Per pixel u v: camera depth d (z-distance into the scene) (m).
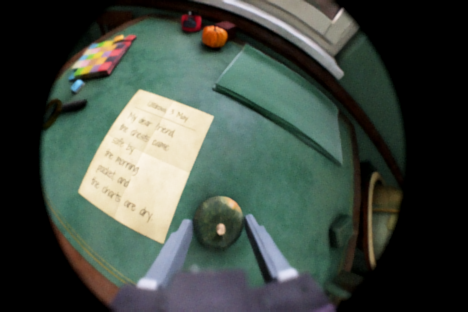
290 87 0.320
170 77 0.243
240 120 0.244
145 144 0.187
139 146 0.184
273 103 0.274
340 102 0.382
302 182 0.232
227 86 0.257
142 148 0.184
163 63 0.254
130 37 0.259
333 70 0.298
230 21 0.337
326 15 0.239
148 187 0.169
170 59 0.263
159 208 0.164
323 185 0.244
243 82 0.276
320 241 0.200
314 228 0.206
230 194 0.195
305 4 0.234
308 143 0.266
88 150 0.159
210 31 0.262
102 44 0.220
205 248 0.161
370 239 0.262
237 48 0.340
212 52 0.304
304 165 0.247
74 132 0.158
